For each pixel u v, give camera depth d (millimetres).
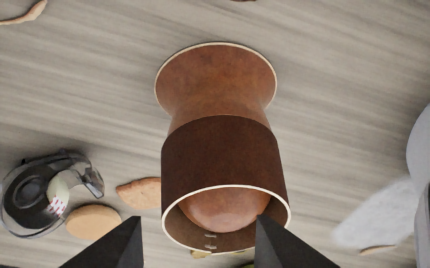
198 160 378
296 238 87
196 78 436
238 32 433
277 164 398
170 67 448
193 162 379
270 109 501
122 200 586
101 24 419
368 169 578
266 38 439
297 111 505
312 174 579
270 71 459
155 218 625
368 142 544
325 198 614
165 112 496
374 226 666
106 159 541
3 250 661
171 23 423
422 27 439
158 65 454
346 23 432
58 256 678
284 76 471
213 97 417
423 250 459
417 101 504
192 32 430
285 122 515
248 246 428
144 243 665
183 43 438
